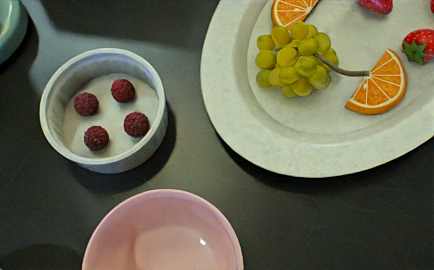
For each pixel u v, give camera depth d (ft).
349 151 1.299
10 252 1.317
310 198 1.332
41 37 1.563
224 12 1.472
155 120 1.288
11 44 1.479
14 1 1.491
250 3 1.495
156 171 1.381
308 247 1.285
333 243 1.285
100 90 1.457
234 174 1.367
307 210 1.320
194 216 1.252
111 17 1.578
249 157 1.298
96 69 1.437
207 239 1.259
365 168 1.272
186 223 1.274
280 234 1.300
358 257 1.269
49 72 1.514
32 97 1.485
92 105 1.386
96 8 1.593
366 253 1.272
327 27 1.499
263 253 1.285
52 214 1.350
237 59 1.438
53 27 1.574
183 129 1.424
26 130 1.446
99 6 1.596
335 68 1.307
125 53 1.365
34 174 1.395
